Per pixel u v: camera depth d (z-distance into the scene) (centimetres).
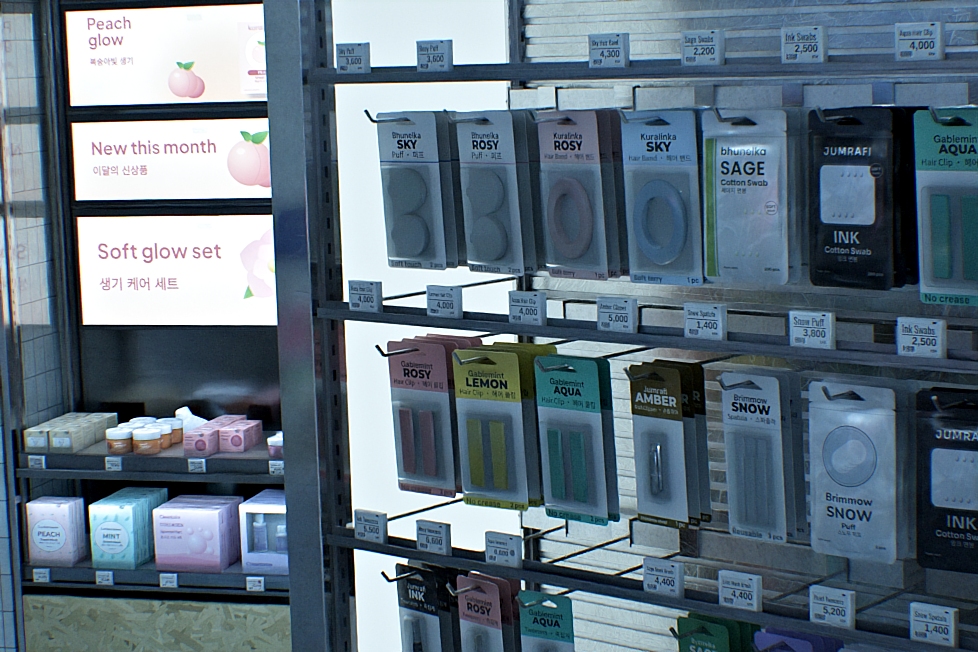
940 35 185.5
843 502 205.5
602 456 226.6
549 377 229.7
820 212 204.8
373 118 249.0
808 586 235.7
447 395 242.9
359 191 248.0
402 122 244.5
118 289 596.6
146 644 567.0
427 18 255.1
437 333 260.1
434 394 244.1
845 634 199.1
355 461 250.3
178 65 582.6
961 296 196.2
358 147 247.4
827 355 196.7
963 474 197.6
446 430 244.0
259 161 580.1
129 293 595.9
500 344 243.0
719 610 208.7
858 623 199.8
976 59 183.0
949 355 189.9
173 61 582.8
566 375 228.0
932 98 225.6
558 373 228.7
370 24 247.6
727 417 215.5
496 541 228.1
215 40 578.6
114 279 596.5
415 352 248.1
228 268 586.8
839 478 205.4
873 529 204.0
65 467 568.1
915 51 187.3
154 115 585.8
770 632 217.4
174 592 606.1
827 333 196.9
